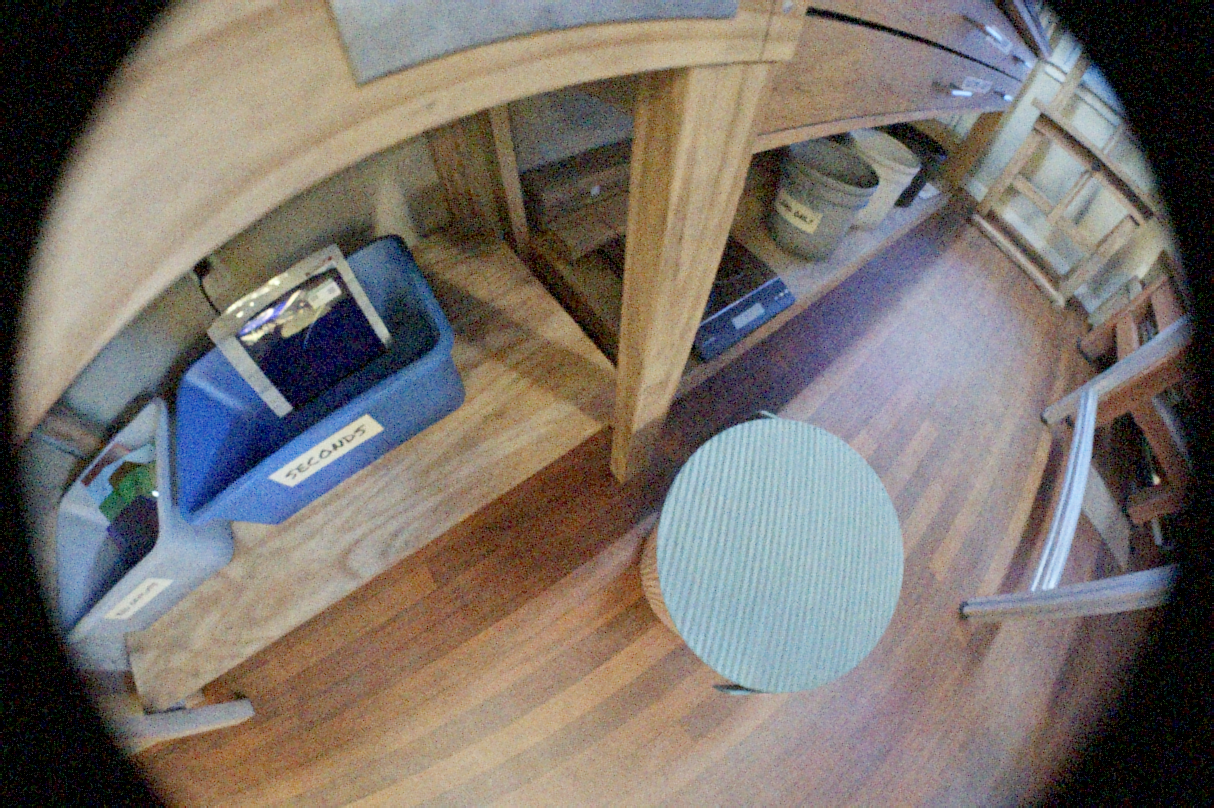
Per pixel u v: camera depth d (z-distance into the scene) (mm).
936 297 1026
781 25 122
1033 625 555
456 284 667
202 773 381
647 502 732
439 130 572
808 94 281
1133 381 553
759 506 399
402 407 454
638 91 163
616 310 782
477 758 507
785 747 514
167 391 567
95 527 343
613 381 576
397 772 478
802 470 415
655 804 475
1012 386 874
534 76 98
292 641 571
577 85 376
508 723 542
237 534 446
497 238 725
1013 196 1248
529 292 656
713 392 842
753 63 142
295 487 421
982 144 991
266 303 441
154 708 285
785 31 126
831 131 353
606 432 796
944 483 739
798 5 115
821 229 778
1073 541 637
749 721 542
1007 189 1258
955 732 476
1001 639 555
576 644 612
